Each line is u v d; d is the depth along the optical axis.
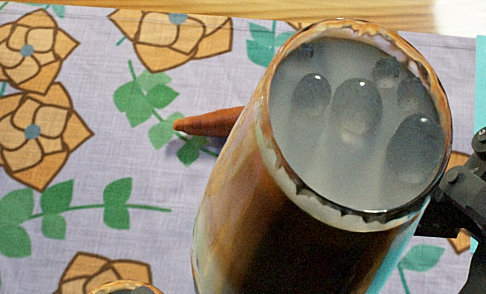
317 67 0.392
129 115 0.869
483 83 0.867
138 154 0.849
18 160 0.851
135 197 0.829
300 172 0.375
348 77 0.393
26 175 0.844
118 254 0.804
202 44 0.902
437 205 0.446
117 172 0.841
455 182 0.439
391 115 0.390
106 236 0.812
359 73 0.394
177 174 0.838
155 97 0.877
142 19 0.919
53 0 0.938
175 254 0.802
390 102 0.392
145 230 0.814
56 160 0.850
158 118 0.866
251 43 0.900
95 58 0.900
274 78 0.387
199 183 0.833
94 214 0.823
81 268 0.799
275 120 0.380
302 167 0.376
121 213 0.822
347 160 0.380
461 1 0.916
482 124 0.847
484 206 0.414
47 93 0.884
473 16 0.907
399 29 0.903
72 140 0.859
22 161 0.851
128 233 0.813
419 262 0.789
